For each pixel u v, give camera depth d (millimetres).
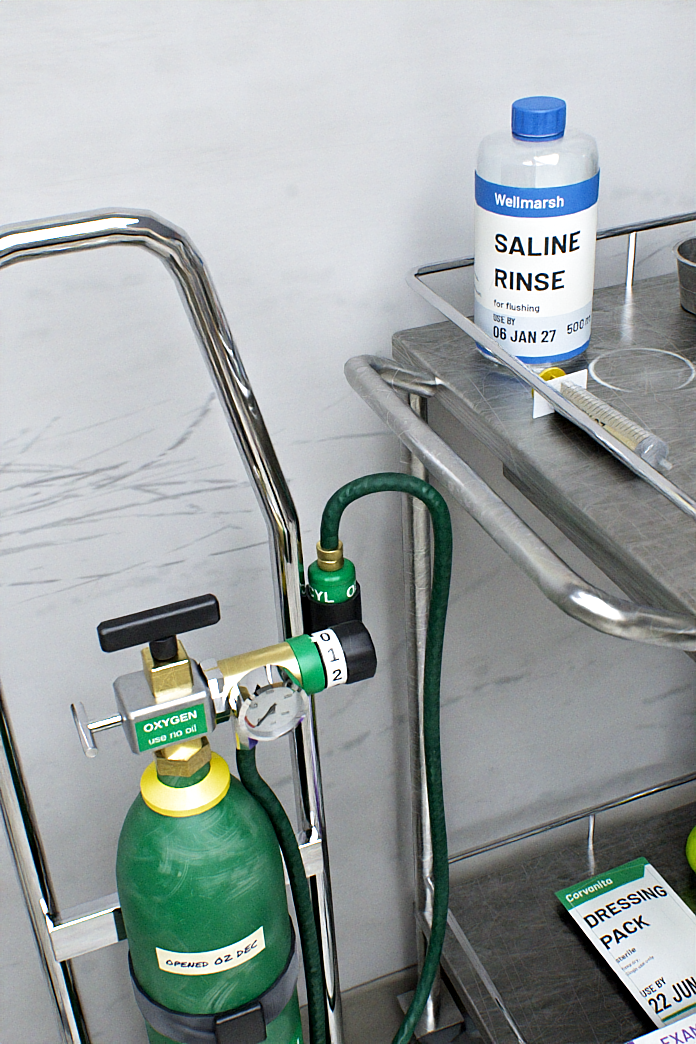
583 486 710
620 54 915
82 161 811
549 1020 1099
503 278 809
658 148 965
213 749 1094
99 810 1079
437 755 932
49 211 818
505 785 1259
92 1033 1211
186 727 727
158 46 794
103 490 931
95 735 1039
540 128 772
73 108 793
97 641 994
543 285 803
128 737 724
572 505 701
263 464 776
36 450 896
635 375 823
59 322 857
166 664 713
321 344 939
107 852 1106
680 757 1341
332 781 1166
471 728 1201
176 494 956
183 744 744
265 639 1056
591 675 1227
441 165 905
